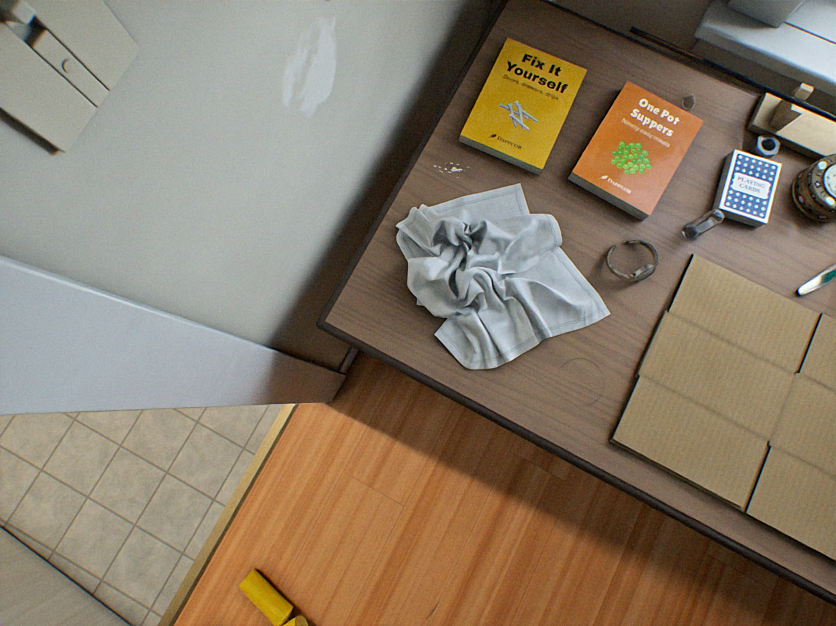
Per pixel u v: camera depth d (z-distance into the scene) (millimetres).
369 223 873
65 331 293
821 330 635
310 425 1338
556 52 718
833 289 652
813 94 753
